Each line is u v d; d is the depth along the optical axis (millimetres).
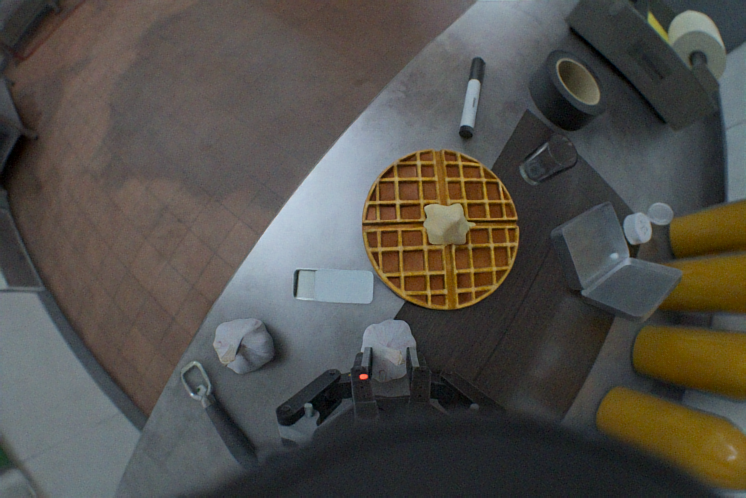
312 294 269
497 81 320
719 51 198
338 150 289
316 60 1274
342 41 1302
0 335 529
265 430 248
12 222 965
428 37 1356
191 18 1254
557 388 277
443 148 300
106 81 1156
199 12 1264
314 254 274
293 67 1258
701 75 226
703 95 246
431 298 263
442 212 253
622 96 350
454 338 274
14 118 861
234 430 234
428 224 263
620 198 317
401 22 1355
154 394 1014
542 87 296
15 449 316
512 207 276
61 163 1072
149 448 229
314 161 1208
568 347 284
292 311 266
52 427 527
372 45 1314
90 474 528
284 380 257
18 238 960
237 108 1207
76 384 783
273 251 271
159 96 1178
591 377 286
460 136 304
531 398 273
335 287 261
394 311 275
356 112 1254
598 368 288
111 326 1025
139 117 1154
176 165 1147
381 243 267
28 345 659
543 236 296
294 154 1204
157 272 1084
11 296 703
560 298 290
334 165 286
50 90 1102
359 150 291
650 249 318
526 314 283
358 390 146
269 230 273
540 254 293
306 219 277
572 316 289
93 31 1186
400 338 231
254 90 1225
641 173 332
